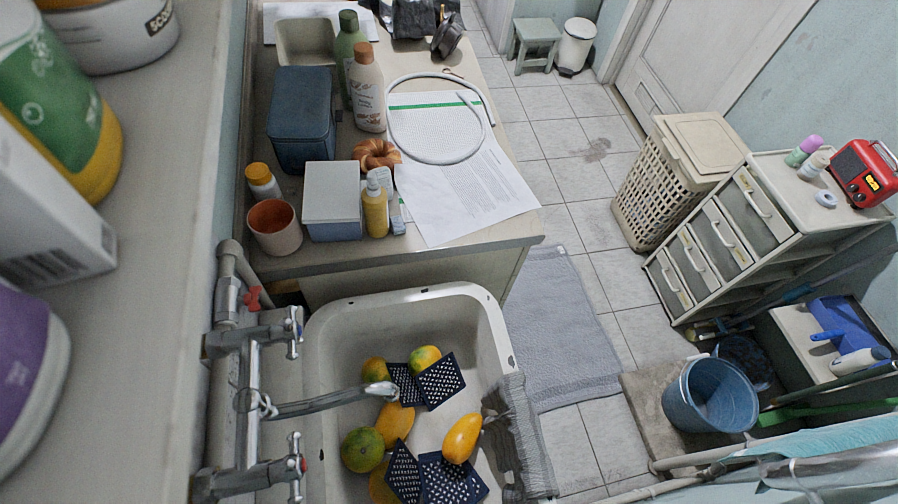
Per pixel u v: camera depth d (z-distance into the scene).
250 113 0.920
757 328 1.800
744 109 1.722
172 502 0.160
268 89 1.011
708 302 1.578
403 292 0.856
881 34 1.251
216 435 0.498
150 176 0.233
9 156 0.147
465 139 0.995
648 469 1.483
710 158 1.566
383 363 0.867
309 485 0.660
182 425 0.176
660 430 1.521
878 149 1.224
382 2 1.203
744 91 1.707
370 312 0.841
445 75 1.103
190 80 0.276
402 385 0.865
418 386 0.871
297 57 1.081
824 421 1.572
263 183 0.766
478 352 0.920
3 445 0.145
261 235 0.710
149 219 0.218
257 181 0.757
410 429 0.877
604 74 2.618
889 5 1.224
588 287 1.854
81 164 0.201
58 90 0.188
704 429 1.406
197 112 0.262
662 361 1.709
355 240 0.815
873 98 1.291
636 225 1.969
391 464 0.759
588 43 2.514
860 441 0.572
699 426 1.405
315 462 0.678
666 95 2.248
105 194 0.219
